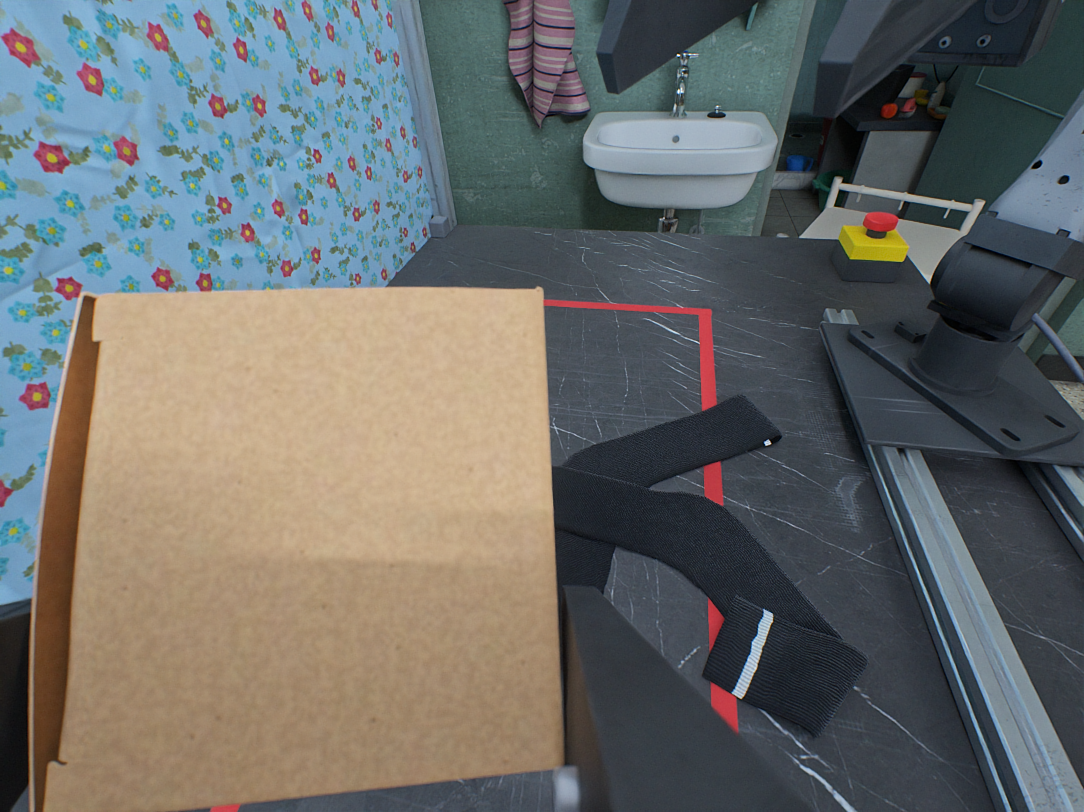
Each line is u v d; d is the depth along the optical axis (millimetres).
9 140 302
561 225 1673
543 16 1199
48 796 74
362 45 634
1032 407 430
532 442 89
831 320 574
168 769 76
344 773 78
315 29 549
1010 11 182
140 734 77
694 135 1317
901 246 658
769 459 458
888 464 411
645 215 1598
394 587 83
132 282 382
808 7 1245
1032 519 399
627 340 612
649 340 610
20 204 310
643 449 468
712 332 617
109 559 80
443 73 1442
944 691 309
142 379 84
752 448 465
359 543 83
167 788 76
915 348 500
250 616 80
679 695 54
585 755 54
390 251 749
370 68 656
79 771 75
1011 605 348
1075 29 1522
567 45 1243
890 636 335
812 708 290
